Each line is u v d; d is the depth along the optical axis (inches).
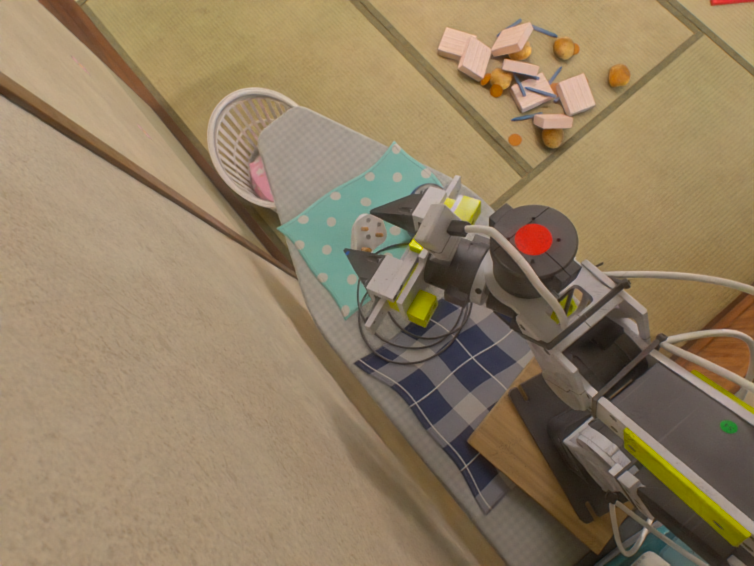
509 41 59.95
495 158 60.51
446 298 15.93
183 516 7.40
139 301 11.84
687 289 56.25
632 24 62.71
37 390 6.66
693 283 56.33
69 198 12.77
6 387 6.22
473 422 24.94
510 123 61.24
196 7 67.04
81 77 34.97
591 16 63.26
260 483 10.38
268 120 57.45
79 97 29.30
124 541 6.06
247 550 8.19
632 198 58.57
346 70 63.94
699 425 11.10
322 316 26.44
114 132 30.79
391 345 25.87
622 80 59.23
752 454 10.28
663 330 55.57
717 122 59.66
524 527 23.94
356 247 18.31
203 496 8.23
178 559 6.64
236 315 18.93
